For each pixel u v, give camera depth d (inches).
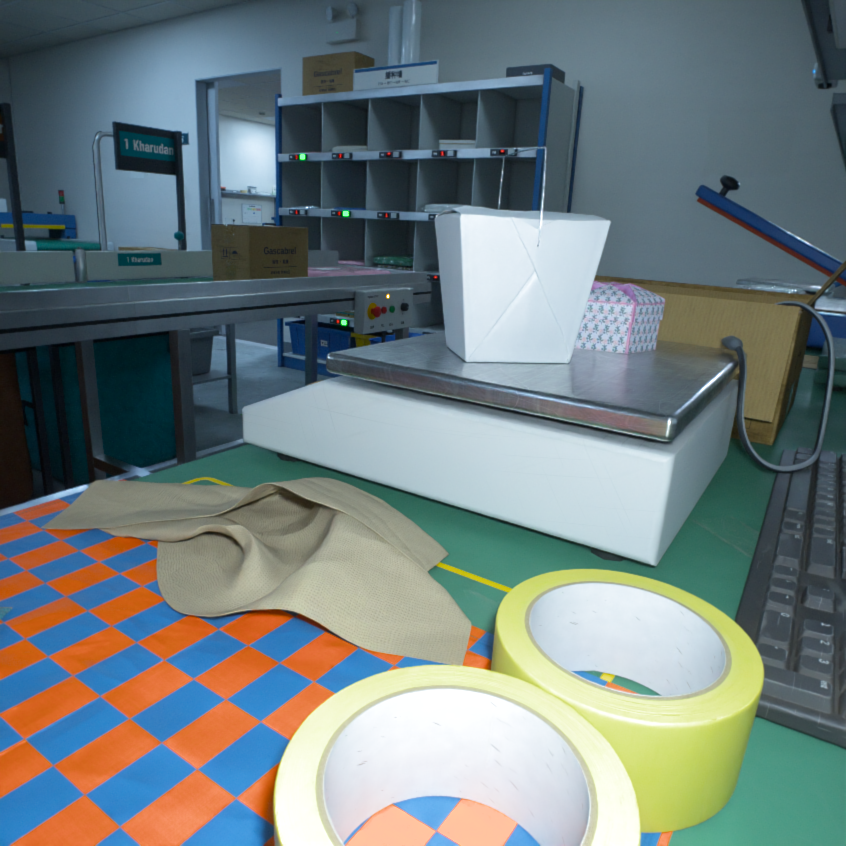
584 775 7.47
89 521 16.79
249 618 13.41
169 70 210.17
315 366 115.22
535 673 9.22
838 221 119.25
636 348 21.77
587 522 16.09
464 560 16.37
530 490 16.76
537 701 8.66
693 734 8.42
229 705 10.94
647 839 8.83
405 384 17.71
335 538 13.95
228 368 135.59
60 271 75.34
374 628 12.90
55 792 9.04
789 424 30.76
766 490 22.15
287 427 21.15
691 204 132.78
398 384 17.86
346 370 18.73
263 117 392.32
